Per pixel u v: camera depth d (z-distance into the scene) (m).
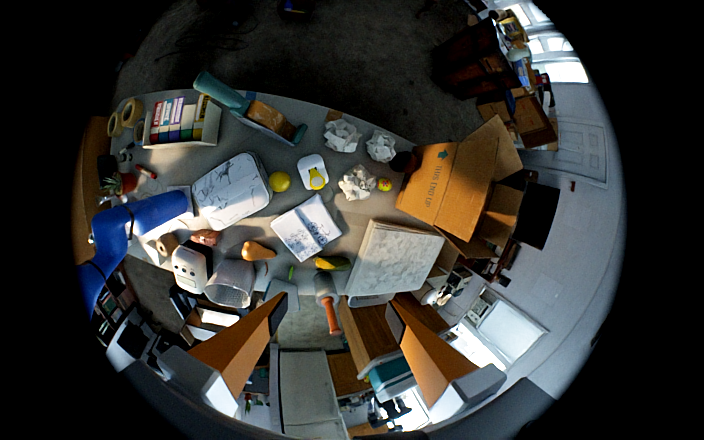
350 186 0.442
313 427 0.681
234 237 0.441
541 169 1.204
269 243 0.487
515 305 1.323
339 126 0.371
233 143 0.355
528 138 1.108
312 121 0.409
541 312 0.864
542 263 1.100
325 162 0.463
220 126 0.323
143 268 0.760
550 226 0.987
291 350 1.762
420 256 0.692
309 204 0.479
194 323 0.879
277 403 0.836
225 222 0.351
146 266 0.778
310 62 0.839
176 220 0.344
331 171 0.477
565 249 0.774
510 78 0.567
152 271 0.826
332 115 0.419
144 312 0.801
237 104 0.221
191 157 0.315
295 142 0.321
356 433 0.771
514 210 0.397
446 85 1.107
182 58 0.402
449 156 0.367
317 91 0.948
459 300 2.378
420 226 0.672
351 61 0.916
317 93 0.954
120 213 0.094
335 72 0.925
